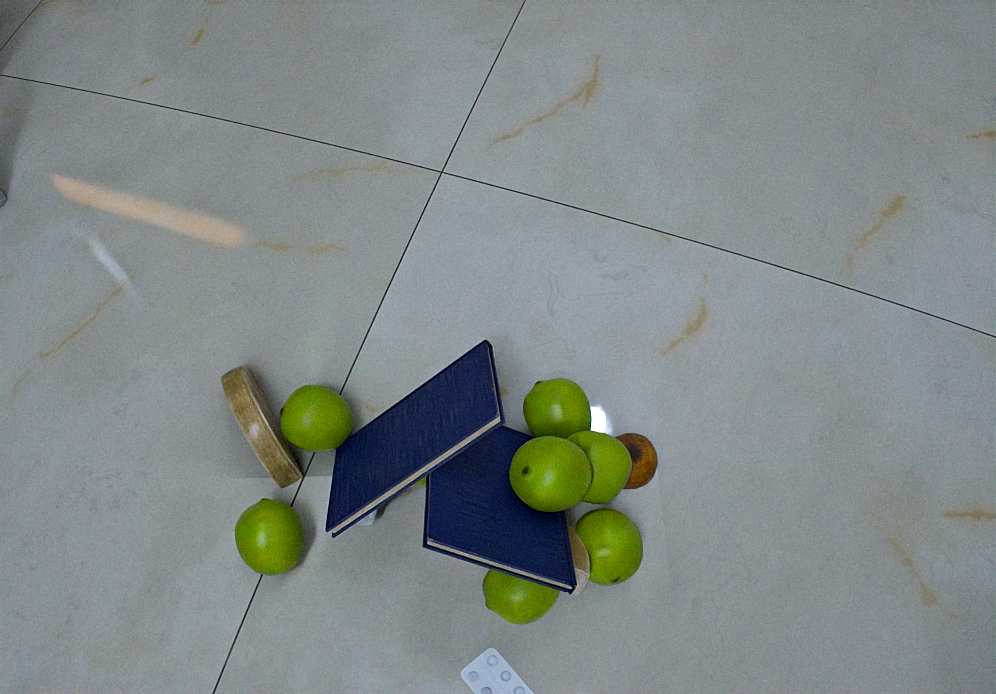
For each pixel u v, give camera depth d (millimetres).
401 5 1075
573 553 667
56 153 983
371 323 855
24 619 716
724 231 895
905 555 726
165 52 1056
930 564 720
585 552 674
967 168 934
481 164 944
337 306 865
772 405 801
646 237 894
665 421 798
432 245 896
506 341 841
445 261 886
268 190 937
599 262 881
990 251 878
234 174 950
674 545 742
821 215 903
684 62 1014
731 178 928
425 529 605
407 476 652
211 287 881
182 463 790
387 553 747
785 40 1033
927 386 804
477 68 1015
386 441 722
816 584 719
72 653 703
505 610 669
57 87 1040
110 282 888
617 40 1033
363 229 908
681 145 951
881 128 962
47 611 721
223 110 999
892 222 898
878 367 816
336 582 735
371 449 730
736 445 784
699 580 727
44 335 860
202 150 970
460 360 745
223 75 1028
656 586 726
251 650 707
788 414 796
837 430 787
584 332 844
